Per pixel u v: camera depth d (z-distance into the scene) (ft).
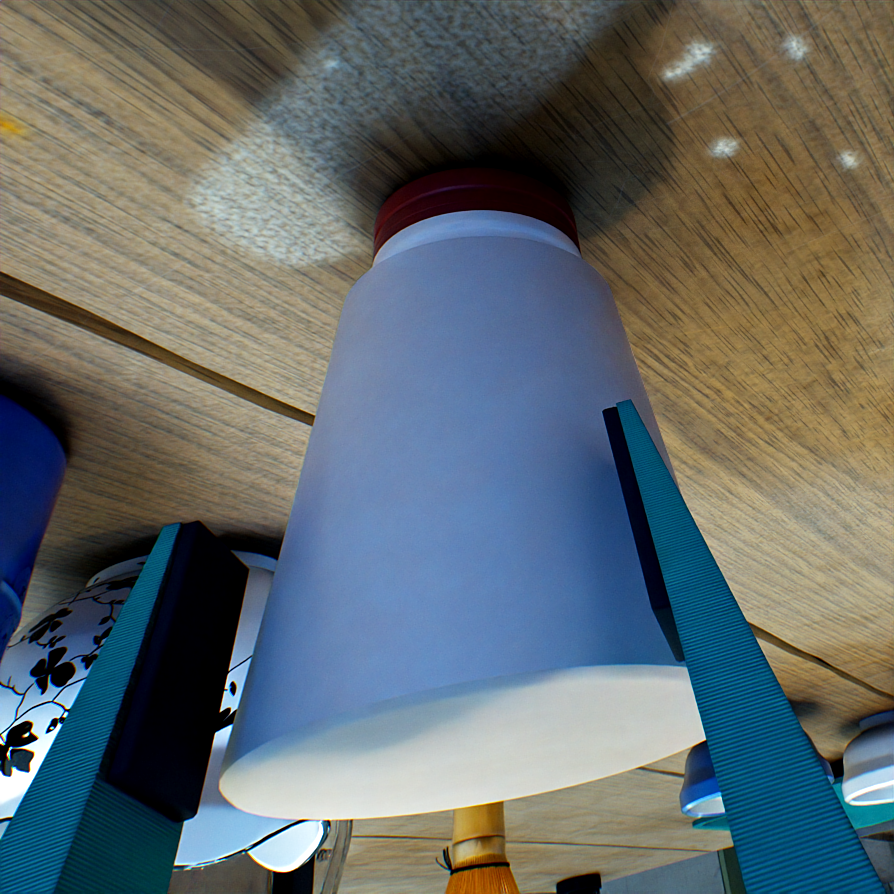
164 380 0.704
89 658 0.792
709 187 0.639
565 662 0.324
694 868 11.966
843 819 0.243
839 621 1.514
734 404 0.888
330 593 0.353
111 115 0.511
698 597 0.304
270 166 0.557
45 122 0.509
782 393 0.888
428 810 0.440
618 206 0.638
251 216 0.587
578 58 0.533
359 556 0.360
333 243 0.618
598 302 0.510
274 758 0.329
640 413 0.460
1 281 0.603
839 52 0.564
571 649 0.328
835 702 1.961
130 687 0.317
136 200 0.561
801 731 0.263
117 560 0.913
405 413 0.409
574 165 0.600
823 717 2.054
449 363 0.429
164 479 0.813
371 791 0.392
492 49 0.518
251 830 0.752
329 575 0.360
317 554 0.373
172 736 0.320
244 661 0.827
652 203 0.642
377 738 0.334
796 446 0.984
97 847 0.285
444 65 0.521
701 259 0.701
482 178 0.562
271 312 0.663
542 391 0.423
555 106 0.558
